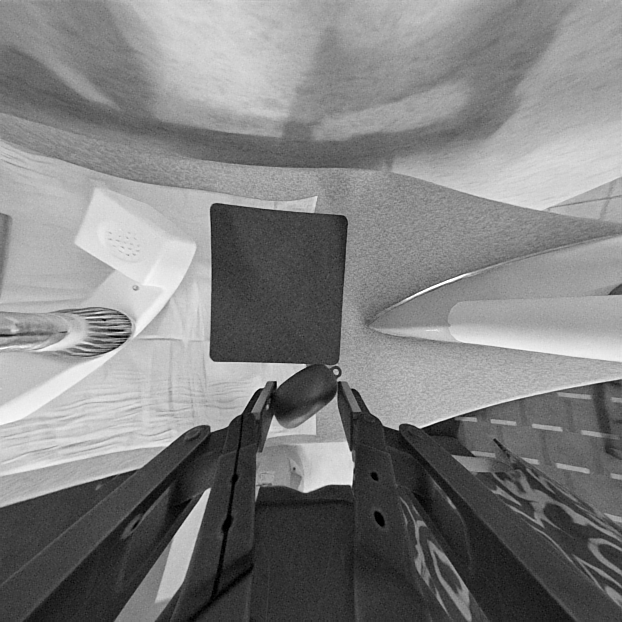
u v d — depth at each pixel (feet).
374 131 0.739
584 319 0.327
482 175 1.046
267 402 0.326
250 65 0.580
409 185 0.678
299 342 0.677
